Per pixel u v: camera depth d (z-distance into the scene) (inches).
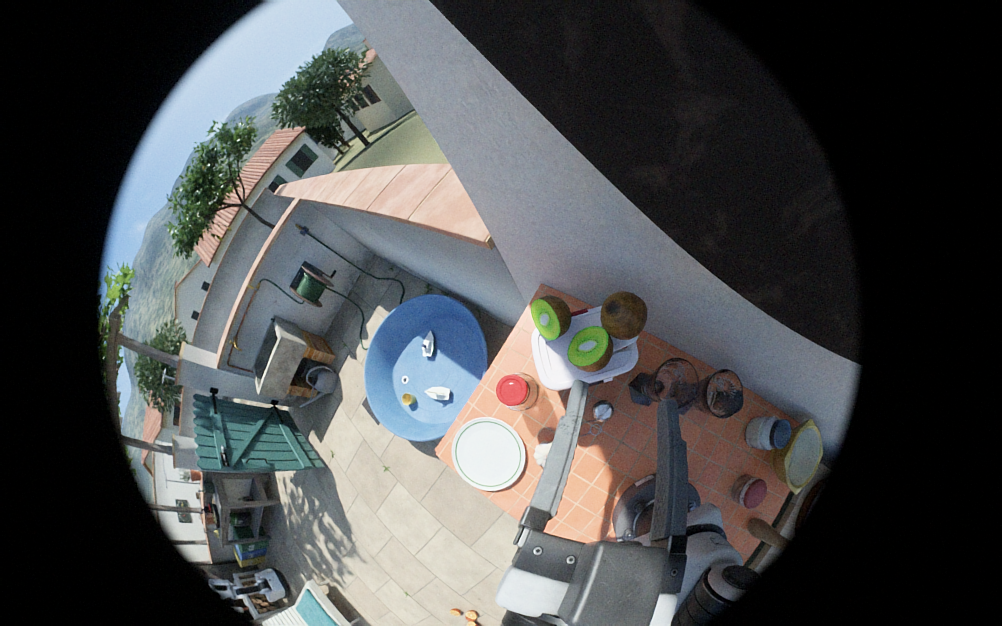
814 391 4.21
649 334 15.75
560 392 17.03
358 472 57.68
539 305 10.92
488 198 13.29
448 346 60.49
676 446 3.86
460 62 5.16
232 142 66.58
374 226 39.18
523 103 6.03
